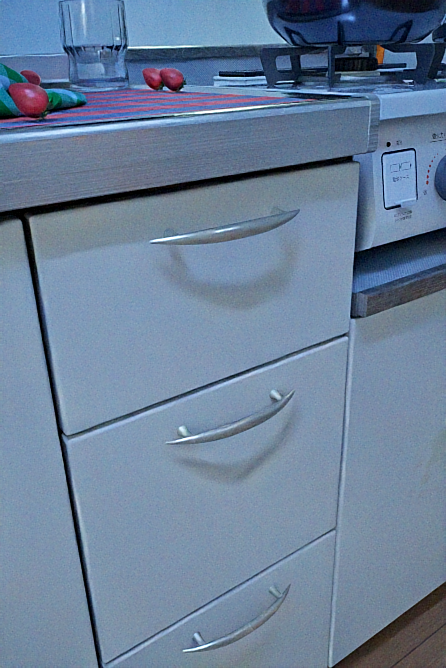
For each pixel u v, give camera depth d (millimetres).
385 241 611
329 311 575
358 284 610
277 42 1069
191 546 572
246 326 519
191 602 599
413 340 673
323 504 677
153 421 494
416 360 689
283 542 656
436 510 844
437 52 724
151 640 585
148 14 920
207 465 548
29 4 822
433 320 682
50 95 492
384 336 639
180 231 449
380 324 628
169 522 544
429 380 720
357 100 489
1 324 393
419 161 609
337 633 796
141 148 393
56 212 391
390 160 583
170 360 483
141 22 918
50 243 394
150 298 453
